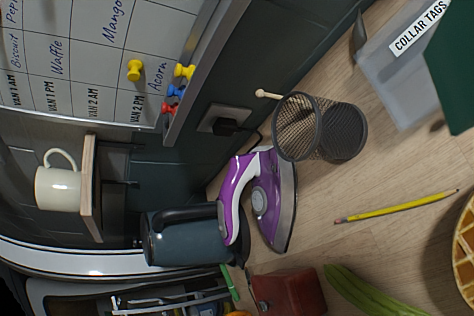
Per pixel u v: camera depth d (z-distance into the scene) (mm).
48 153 263
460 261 166
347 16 342
